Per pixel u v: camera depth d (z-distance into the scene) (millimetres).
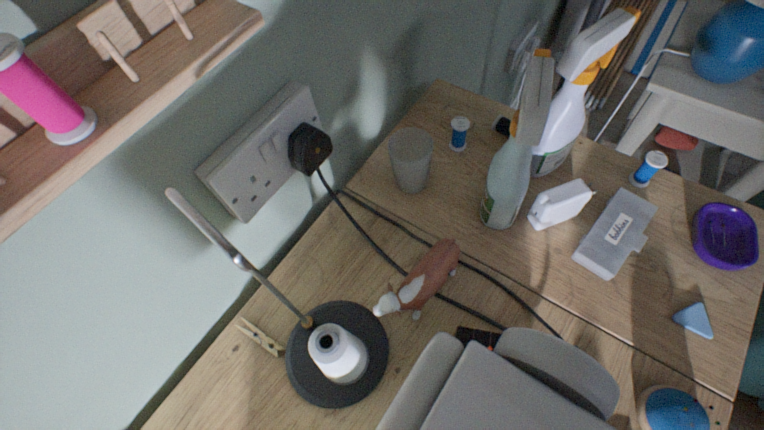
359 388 447
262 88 391
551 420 184
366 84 552
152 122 310
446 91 683
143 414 478
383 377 463
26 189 208
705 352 456
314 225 568
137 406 461
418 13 581
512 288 506
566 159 599
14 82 189
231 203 395
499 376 195
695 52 892
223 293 500
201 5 279
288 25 381
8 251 267
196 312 471
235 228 459
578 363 201
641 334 469
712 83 904
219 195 378
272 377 471
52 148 221
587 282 504
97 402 403
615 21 409
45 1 222
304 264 539
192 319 471
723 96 883
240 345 491
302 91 408
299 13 385
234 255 188
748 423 1046
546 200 491
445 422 185
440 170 602
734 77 866
